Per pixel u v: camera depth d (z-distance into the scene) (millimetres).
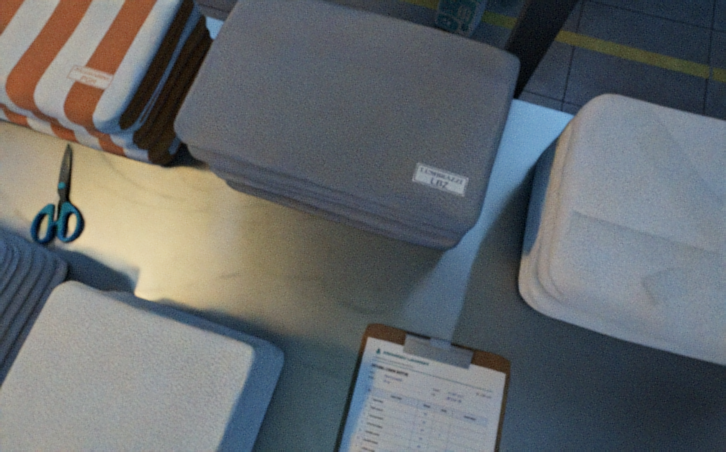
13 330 555
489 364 585
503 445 557
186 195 664
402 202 464
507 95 502
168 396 423
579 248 468
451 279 624
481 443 554
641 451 555
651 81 1785
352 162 471
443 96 496
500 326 604
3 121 703
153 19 553
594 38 1851
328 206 569
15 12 554
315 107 492
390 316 608
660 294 449
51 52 537
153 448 408
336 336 599
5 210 656
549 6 564
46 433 414
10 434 414
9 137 694
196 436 411
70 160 682
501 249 638
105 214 654
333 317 607
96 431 414
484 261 632
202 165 679
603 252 466
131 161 681
